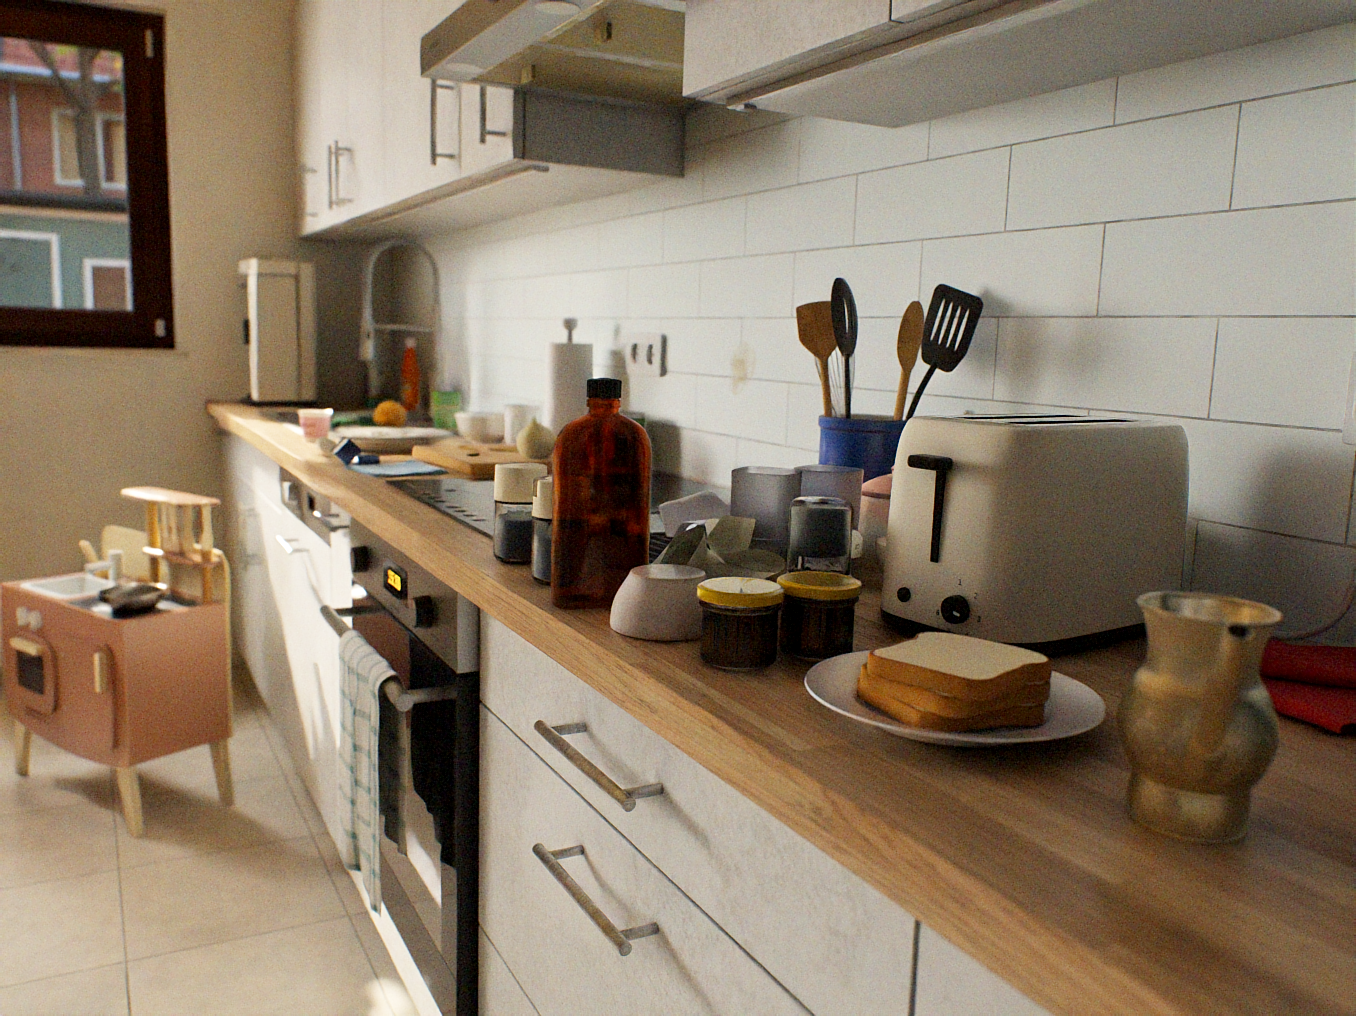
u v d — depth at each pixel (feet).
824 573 3.077
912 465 3.063
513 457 6.932
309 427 8.076
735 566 3.625
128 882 7.738
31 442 11.518
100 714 8.395
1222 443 3.601
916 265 4.870
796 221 5.660
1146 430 3.191
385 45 8.524
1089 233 4.035
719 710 2.543
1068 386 4.151
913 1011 2.145
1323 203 3.277
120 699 8.265
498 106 6.360
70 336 11.767
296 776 9.654
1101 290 3.998
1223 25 3.255
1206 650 1.884
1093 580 3.095
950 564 3.082
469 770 4.525
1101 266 3.994
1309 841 1.953
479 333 10.189
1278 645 3.218
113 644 8.240
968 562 3.033
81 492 11.799
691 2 4.365
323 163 10.787
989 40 3.494
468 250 10.367
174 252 12.032
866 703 2.574
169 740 8.579
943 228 4.709
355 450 6.819
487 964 4.498
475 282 10.227
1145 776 1.975
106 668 8.269
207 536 8.659
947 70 3.889
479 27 5.009
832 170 5.375
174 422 12.116
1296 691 2.803
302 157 11.738
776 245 5.831
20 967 6.684
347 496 5.862
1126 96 3.868
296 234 12.249
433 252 11.374
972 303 4.466
